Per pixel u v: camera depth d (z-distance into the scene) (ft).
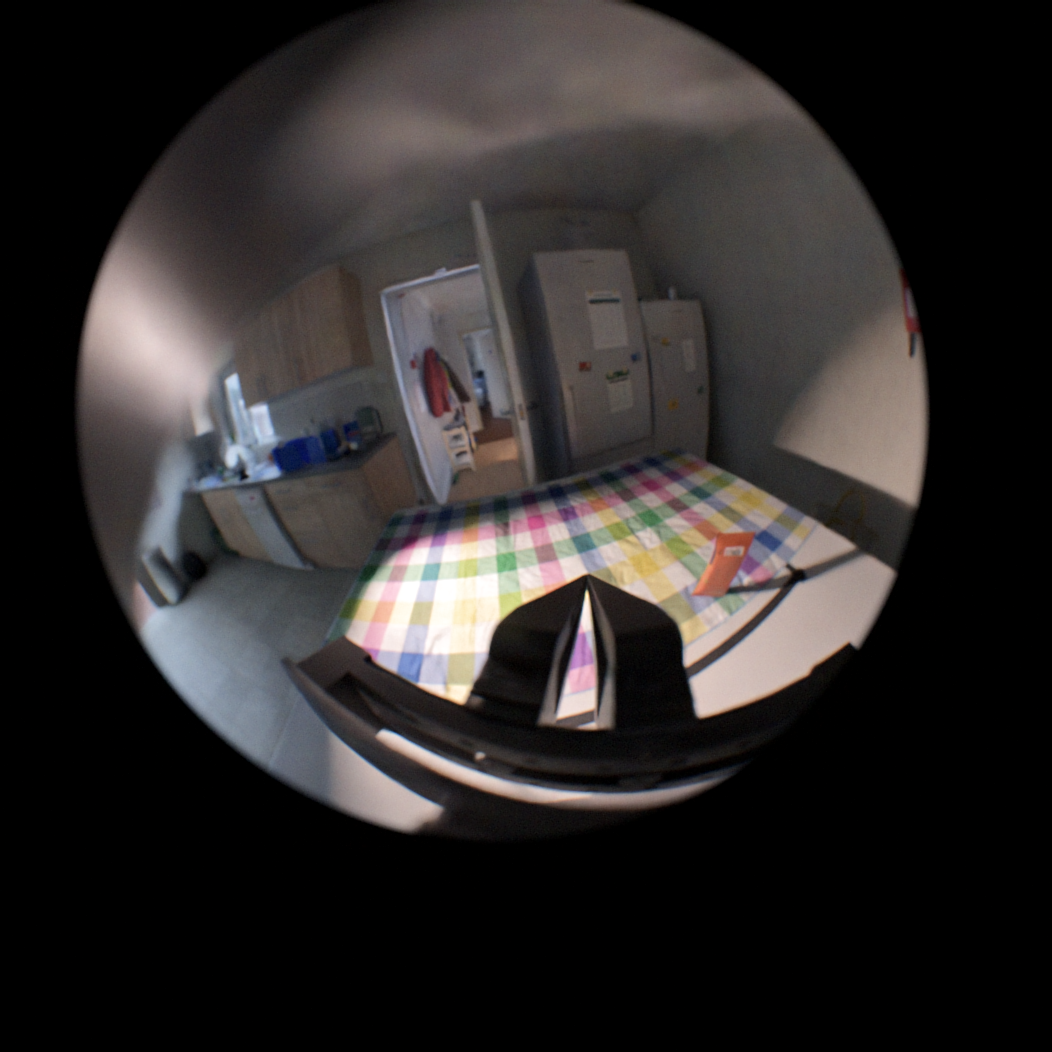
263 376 3.773
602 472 2.890
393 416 5.403
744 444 3.457
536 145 2.428
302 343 3.863
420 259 4.699
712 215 2.552
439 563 1.892
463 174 3.007
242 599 2.553
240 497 3.361
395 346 5.113
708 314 3.812
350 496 3.764
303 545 3.947
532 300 3.876
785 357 2.171
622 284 3.271
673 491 2.048
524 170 3.111
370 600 1.444
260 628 2.023
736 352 3.328
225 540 3.934
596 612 0.208
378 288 4.701
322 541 3.946
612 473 2.795
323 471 3.488
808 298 1.388
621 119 1.613
